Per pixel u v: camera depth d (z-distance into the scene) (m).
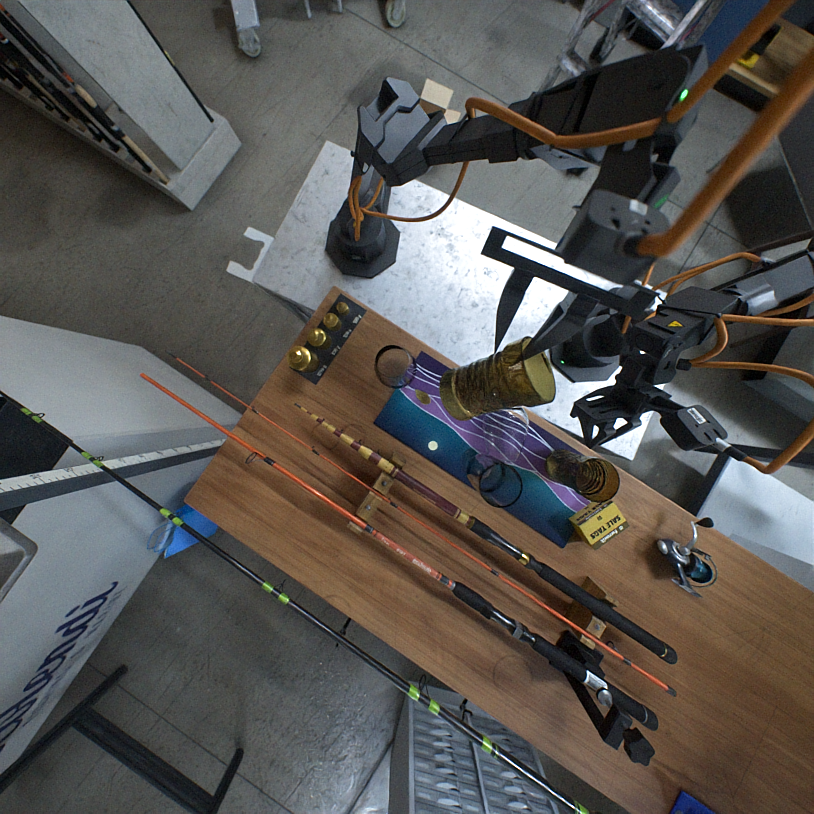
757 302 0.334
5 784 0.979
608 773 0.555
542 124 0.233
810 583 0.975
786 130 1.262
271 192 1.592
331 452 0.600
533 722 0.562
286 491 0.595
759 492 1.240
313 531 0.589
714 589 0.580
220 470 0.598
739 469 1.247
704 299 0.344
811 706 0.564
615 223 0.149
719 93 1.632
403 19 1.636
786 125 1.258
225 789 1.243
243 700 1.402
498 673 0.569
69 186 1.596
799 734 0.560
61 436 0.480
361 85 1.638
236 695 1.403
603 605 0.519
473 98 0.244
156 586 1.441
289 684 1.407
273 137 1.616
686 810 0.545
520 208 1.584
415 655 0.571
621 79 0.185
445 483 0.596
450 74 1.643
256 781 1.375
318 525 0.590
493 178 1.596
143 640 1.422
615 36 1.514
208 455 0.928
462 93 1.634
